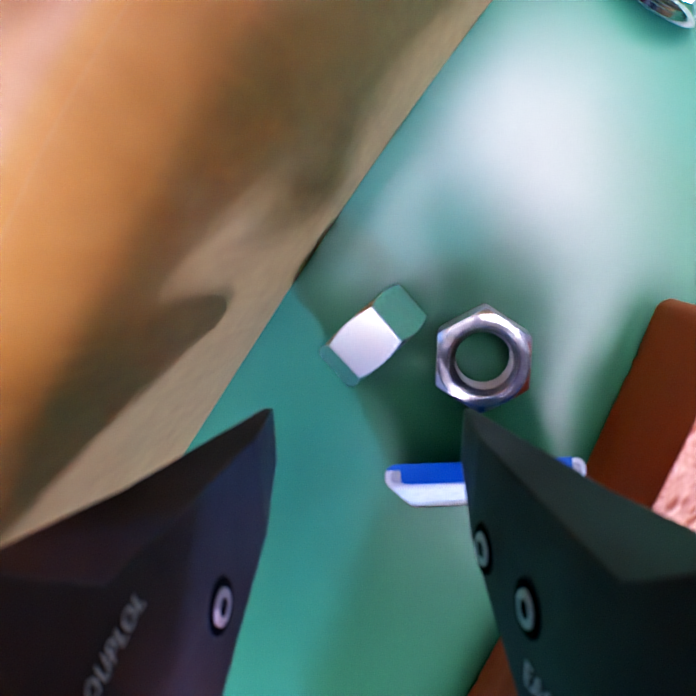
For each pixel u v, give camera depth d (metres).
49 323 0.062
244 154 0.079
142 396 0.103
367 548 0.175
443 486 0.128
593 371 0.163
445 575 0.175
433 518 0.172
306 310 0.163
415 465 0.129
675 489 0.116
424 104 0.153
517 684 0.077
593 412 0.165
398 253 0.160
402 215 0.158
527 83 0.151
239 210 0.091
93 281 0.064
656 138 0.152
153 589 0.055
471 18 0.140
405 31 0.104
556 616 0.064
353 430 0.169
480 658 0.180
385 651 0.181
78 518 0.057
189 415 0.145
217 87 0.062
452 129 0.154
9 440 0.066
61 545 0.051
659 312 0.155
